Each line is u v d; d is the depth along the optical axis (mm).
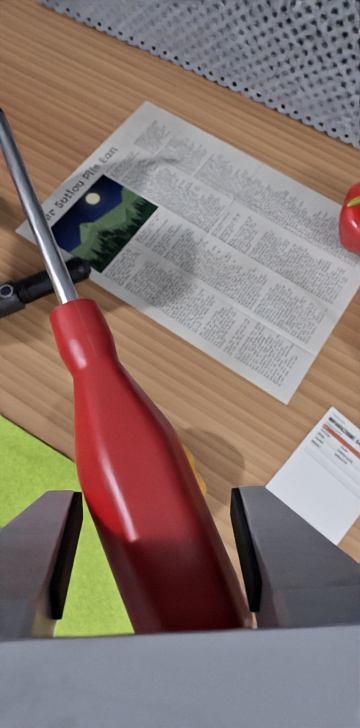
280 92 553
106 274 486
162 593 100
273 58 521
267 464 420
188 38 580
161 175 537
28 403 432
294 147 562
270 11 478
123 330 463
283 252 505
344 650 59
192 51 570
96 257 493
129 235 505
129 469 110
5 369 443
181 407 436
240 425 432
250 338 465
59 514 109
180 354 456
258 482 414
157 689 54
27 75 588
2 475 404
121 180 532
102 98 578
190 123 569
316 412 440
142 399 123
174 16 542
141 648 59
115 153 546
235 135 565
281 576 90
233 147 557
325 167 552
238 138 563
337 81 503
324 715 53
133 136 557
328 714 53
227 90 593
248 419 435
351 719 52
